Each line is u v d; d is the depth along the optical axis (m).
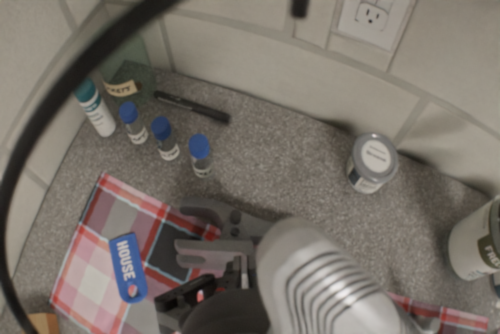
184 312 0.178
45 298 0.358
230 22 0.400
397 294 0.373
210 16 0.402
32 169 0.398
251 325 0.115
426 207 0.423
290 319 0.092
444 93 0.338
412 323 0.099
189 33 0.445
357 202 0.427
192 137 0.375
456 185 0.438
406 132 0.436
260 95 0.511
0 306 0.347
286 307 0.090
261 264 0.092
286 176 0.443
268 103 0.492
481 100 0.311
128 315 0.359
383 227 0.412
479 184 0.440
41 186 0.430
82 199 0.423
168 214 0.417
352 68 0.383
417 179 0.442
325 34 0.354
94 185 0.433
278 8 0.350
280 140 0.466
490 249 0.279
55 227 0.403
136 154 0.454
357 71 0.384
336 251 0.094
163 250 0.397
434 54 0.301
